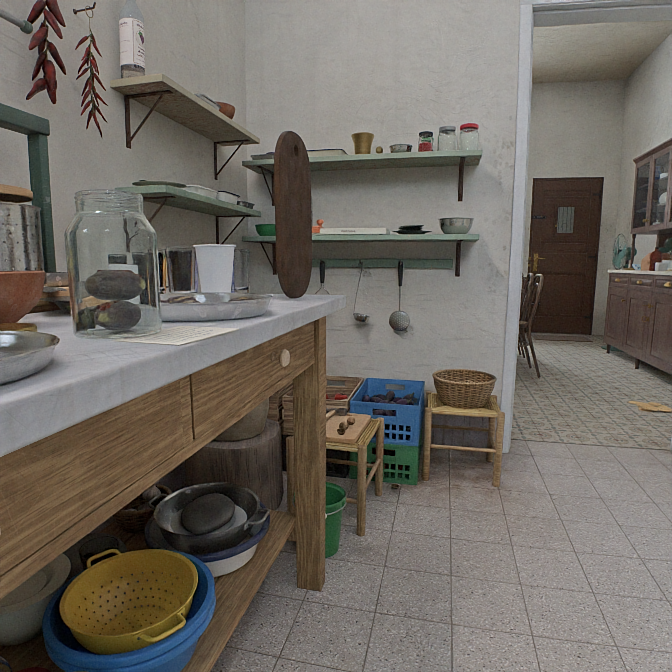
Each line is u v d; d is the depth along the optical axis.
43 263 0.893
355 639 1.155
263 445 1.690
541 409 3.051
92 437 0.431
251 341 0.656
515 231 2.162
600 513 1.747
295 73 2.291
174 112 1.649
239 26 2.248
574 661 1.072
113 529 1.254
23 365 0.326
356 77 2.228
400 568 1.441
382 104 2.221
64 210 1.259
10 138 1.078
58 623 0.790
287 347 0.983
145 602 0.909
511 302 2.217
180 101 1.536
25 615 0.810
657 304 3.785
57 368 0.373
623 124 5.868
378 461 1.846
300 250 1.172
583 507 1.795
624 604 1.257
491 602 1.283
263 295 0.851
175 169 1.781
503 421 1.925
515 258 2.181
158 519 1.118
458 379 2.203
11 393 0.299
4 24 1.034
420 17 2.118
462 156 1.988
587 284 6.295
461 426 2.243
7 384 0.321
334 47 2.228
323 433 1.283
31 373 0.340
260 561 1.129
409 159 2.061
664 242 4.590
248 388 0.789
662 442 2.453
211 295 0.898
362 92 2.233
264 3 2.269
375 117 2.238
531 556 1.491
